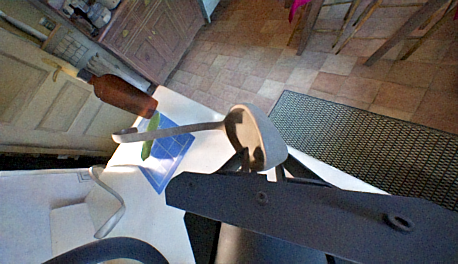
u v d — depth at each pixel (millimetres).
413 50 811
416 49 801
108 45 1216
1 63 704
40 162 1405
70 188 493
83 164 1723
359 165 807
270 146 75
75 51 1271
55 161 1522
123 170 433
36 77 820
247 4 1746
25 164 1293
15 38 710
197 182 62
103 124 1233
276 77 1236
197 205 52
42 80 842
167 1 1433
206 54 1786
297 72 1164
